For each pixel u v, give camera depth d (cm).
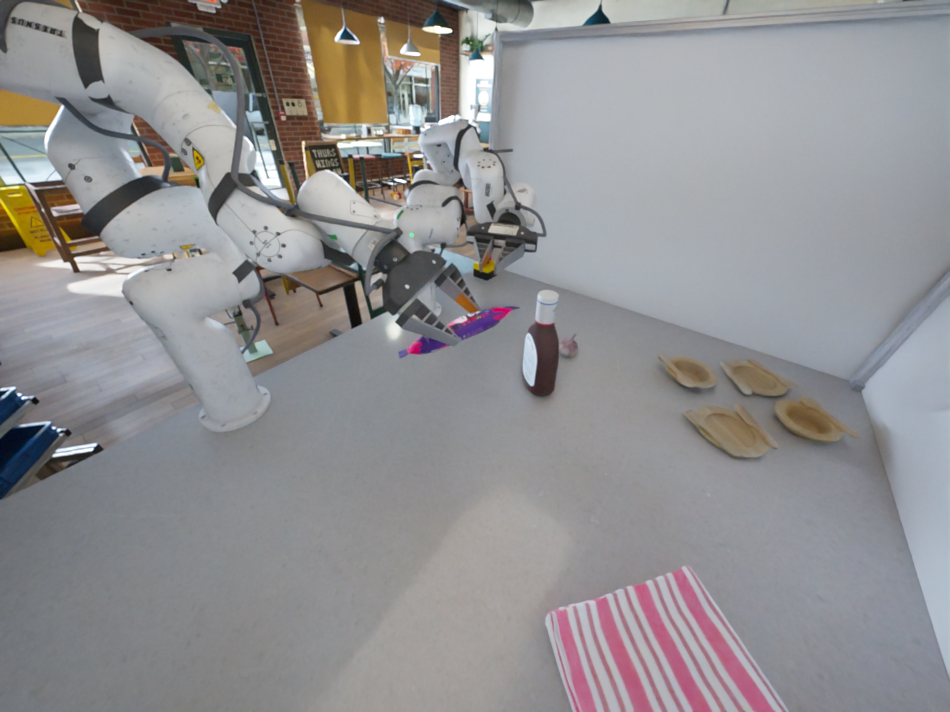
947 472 51.9
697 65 76.9
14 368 208.7
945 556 46.7
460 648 40.6
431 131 96.0
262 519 52.0
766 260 85.1
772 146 75.5
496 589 45.7
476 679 38.5
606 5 541.9
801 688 38.9
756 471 62.7
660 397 78.1
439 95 721.4
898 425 65.9
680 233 93.6
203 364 57.9
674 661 39.6
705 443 67.6
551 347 68.5
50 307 267.5
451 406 73.0
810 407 72.7
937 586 45.9
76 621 41.2
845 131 68.5
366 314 278.5
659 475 61.2
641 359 89.8
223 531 50.3
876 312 77.5
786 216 79.3
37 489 54.4
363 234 46.4
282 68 484.2
